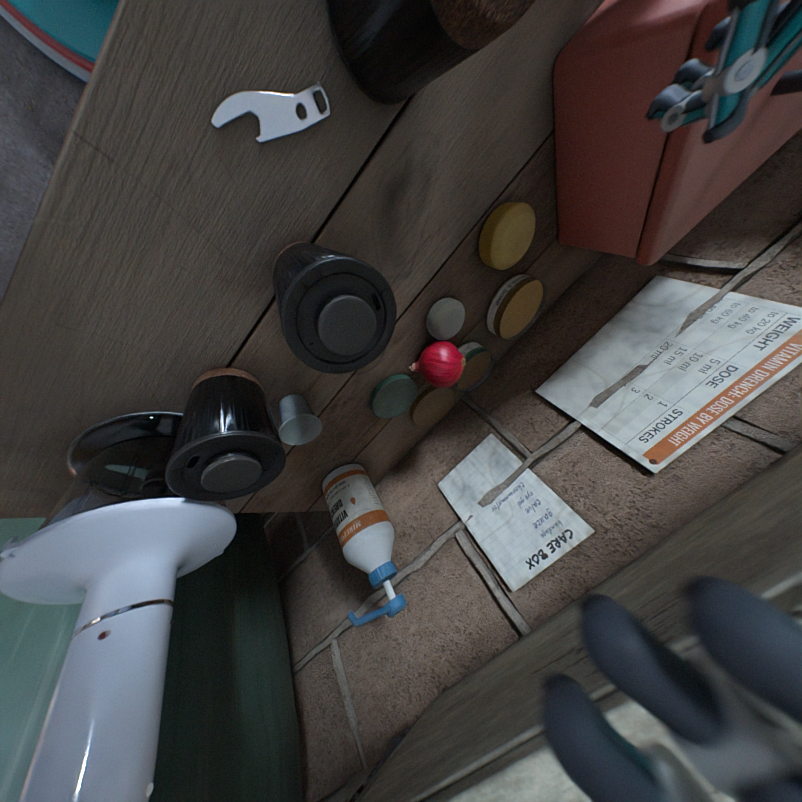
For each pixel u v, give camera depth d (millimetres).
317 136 194
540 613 361
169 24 139
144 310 208
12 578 170
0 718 240
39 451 233
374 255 271
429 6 115
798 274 320
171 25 140
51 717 137
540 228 361
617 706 134
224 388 231
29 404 209
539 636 310
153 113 154
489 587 409
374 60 156
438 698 379
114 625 165
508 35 212
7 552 161
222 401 215
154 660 166
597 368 413
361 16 140
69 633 293
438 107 219
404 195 249
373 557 382
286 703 403
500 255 308
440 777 186
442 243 301
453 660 405
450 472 508
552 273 437
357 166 217
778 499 202
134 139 156
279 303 163
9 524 378
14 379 196
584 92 236
